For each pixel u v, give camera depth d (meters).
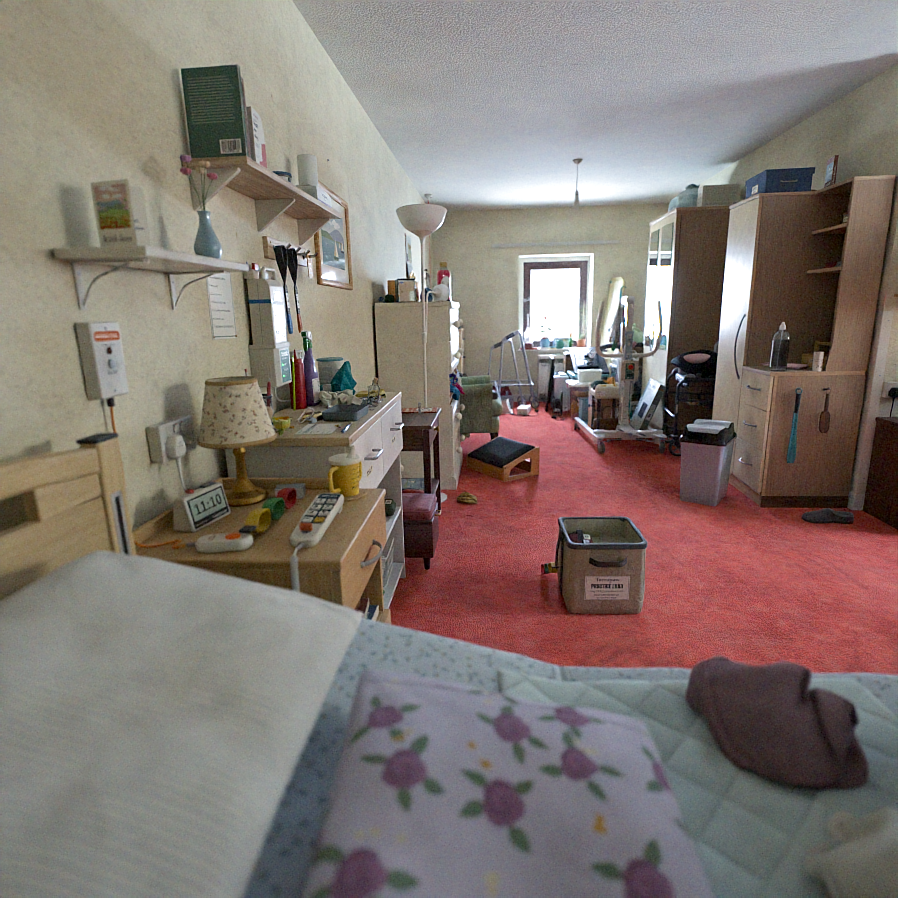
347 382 2.239
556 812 0.548
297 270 2.257
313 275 2.457
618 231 6.900
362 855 0.461
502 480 4.007
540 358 7.175
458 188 5.698
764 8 2.358
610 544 2.169
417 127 3.777
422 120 3.641
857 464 3.275
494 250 7.061
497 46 2.641
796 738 0.704
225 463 1.648
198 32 1.507
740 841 0.617
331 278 2.702
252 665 0.625
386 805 0.506
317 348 2.508
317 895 0.434
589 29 2.500
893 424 3.024
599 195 6.228
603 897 0.478
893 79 2.970
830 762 0.692
